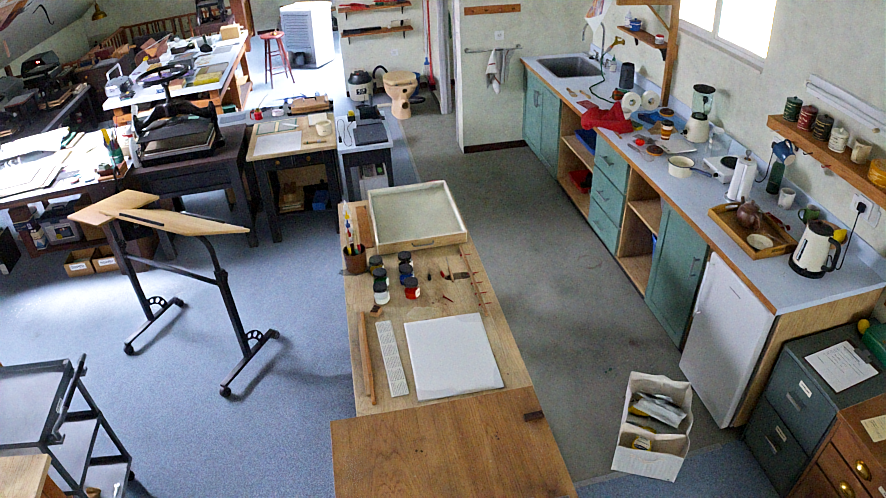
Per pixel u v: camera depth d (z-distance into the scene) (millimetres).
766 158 2983
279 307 3667
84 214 2831
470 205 4610
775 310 2135
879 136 2149
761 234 2545
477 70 4948
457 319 2238
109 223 3025
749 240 2486
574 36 4923
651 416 2731
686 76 3634
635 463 2493
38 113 5645
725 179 2932
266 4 9821
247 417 2927
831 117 2427
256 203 4518
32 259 4277
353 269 2498
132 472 2549
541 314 3511
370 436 1777
